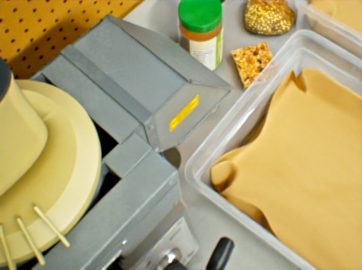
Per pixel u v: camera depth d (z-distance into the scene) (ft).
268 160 3.051
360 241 2.816
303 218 2.877
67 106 1.702
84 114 1.708
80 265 1.521
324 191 2.960
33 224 1.486
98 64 1.879
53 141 1.615
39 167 1.570
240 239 2.835
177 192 1.852
